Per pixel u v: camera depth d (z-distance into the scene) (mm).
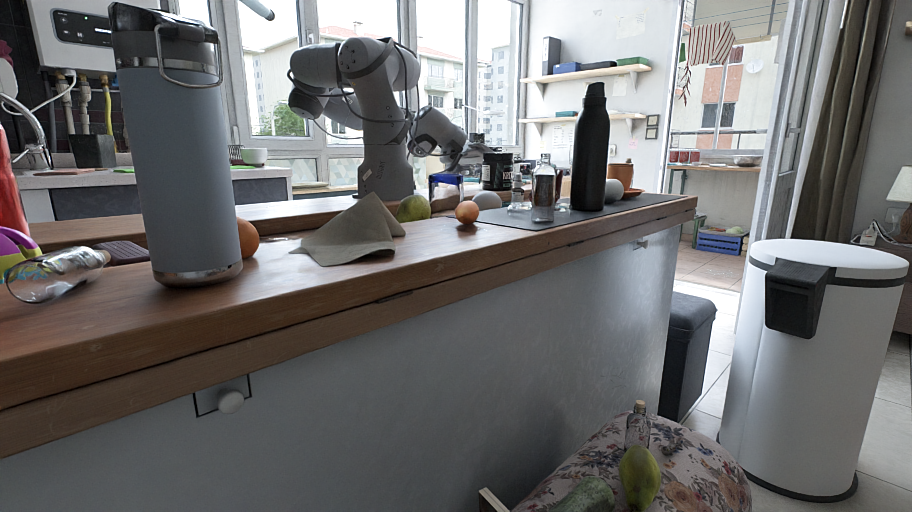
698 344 1516
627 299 1083
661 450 774
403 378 582
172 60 374
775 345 1219
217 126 415
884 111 2315
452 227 757
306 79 1189
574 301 887
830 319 1124
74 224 779
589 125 891
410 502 635
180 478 401
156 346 345
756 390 1280
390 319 513
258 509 463
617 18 3185
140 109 377
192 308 377
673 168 4246
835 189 2371
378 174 1118
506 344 740
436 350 618
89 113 1813
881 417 1629
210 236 419
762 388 1263
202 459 413
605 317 1008
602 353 1031
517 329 756
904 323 2120
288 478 483
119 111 1882
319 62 1132
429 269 544
